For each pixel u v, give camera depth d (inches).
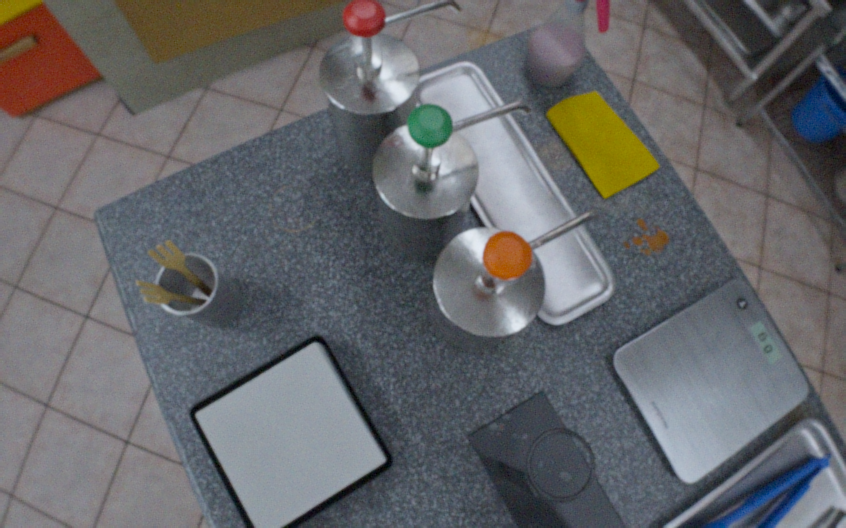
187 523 52.79
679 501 24.23
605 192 28.62
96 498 52.68
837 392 61.65
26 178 63.07
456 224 23.04
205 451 23.56
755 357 25.90
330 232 27.14
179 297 22.70
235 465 21.87
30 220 61.43
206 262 23.06
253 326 25.44
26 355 56.55
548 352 26.02
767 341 26.18
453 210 20.70
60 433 54.36
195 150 65.66
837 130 61.85
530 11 75.96
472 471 24.11
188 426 23.83
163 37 56.37
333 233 27.14
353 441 22.52
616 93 30.98
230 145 66.17
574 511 23.66
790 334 63.56
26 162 63.74
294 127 28.84
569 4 25.49
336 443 22.44
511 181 28.63
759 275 65.76
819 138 64.85
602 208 28.59
